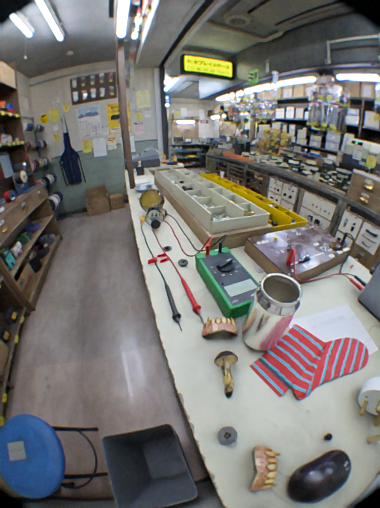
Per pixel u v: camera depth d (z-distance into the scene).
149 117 2.461
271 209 0.637
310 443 0.137
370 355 0.217
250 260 0.464
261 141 2.731
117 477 0.287
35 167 1.691
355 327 0.271
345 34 0.485
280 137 2.378
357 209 1.085
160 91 2.222
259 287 0.232
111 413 0.704
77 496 0.308
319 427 0.152
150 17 0.794
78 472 0.415
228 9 0.744
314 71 1.030
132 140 2.597
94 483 0.388
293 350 0.252
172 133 5.458
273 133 2.480
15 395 0.652
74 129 2.159
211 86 2.593
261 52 1.347
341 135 1.837
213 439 0.165
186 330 0.308
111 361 0.954
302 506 0.068
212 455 0.147
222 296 0.321
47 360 0.897
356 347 0.235
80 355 0.963
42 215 1.894
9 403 0.597
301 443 0.141
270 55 1.272
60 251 1.942
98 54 1.432
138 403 0.764
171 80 2.919
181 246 0.518
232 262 0.395
